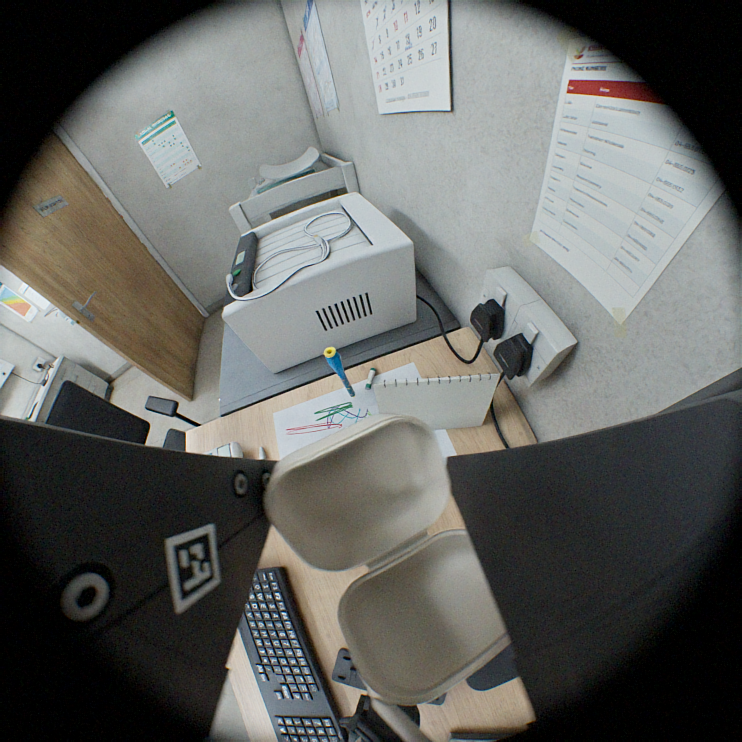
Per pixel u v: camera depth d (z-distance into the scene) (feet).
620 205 0.298
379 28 0.471
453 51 0.365
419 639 0.165
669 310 0.281
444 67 0.441
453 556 0.258
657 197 0.201
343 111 1.640
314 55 1.259
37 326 2.940
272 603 0.819
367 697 0.418
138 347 3.328
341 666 0.627
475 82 0.415
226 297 1.238
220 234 4.531
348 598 0.198
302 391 1.533
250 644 0.672
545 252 0.665
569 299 0.646
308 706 0.465
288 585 0.922
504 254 0.910
